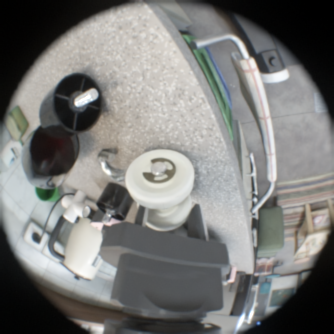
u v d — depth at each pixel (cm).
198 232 14.6
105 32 8.3
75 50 9.9
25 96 16.3
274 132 91.3
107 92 13.4
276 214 117.6
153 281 8.5
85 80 11.9
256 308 390.3
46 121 10.2
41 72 12.2
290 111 74.1
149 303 7.0
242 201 19.8
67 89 12.6
